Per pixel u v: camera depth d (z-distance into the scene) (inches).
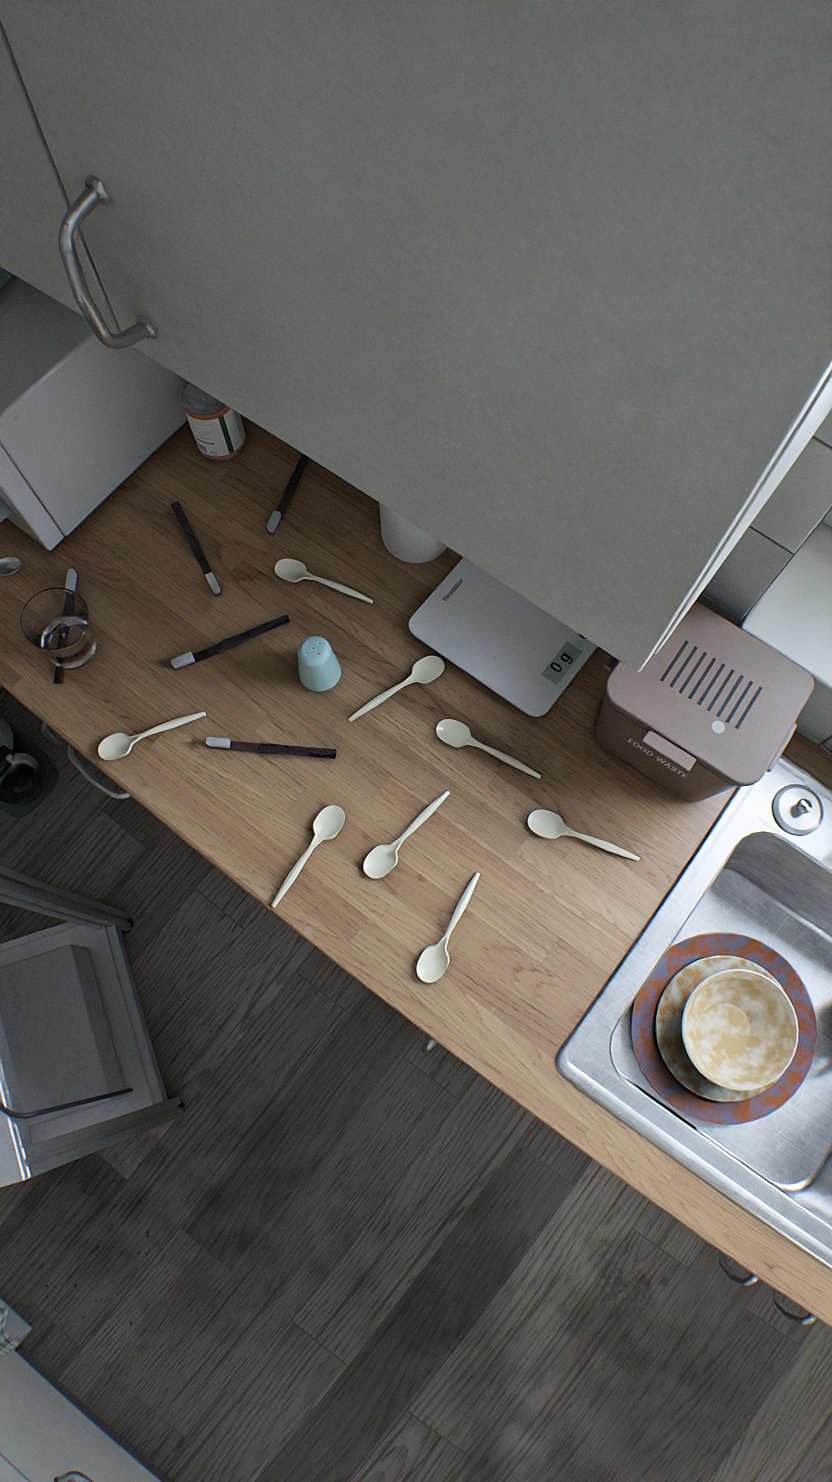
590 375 15.08
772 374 12.49
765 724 36.45
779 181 9.92
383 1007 72.92
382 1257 66.09
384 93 12.55
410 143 13.13
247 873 41.12
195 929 74.98
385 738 43.45
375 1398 62.28
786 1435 60.93
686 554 17.50
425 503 22.96
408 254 15.41
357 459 23.38
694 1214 36.03
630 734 38.98
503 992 39.35
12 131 20.10
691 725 36.41
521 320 15.03
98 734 43.42
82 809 78.52
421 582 46.42
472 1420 61.72
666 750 36.15
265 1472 60.07
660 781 41.98
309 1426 61.43
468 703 44.11
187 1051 71.47
